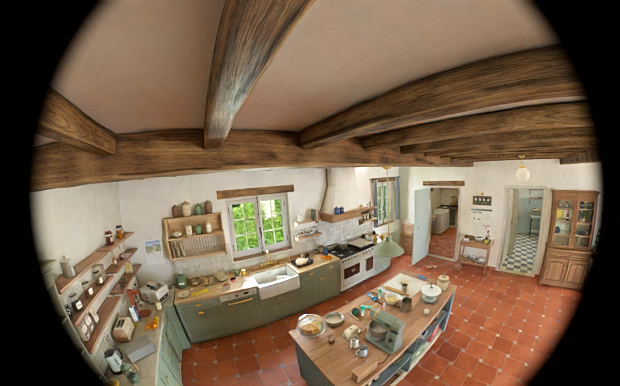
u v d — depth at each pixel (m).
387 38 0.325
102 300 1.075
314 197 4.047
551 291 1.714
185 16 0.201
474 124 0.760
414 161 1.929
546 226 2.259
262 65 0.259
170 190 2.539
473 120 0.760
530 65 0.216
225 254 3.034
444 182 4.509
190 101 0.539
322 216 3.960
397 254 1.717
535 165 2.463
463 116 0.827
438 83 0.443
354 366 1.194
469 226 3.956
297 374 1.809
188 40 0.264
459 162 2.986
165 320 1.779
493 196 3.400
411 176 5.399
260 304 2.746
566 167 1.820
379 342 1.400
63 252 0.685
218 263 2.958
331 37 0.331
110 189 1.774
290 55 0.391
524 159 2.508
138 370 0.777
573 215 1.583
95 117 0.392
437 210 7.139
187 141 0.806
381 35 0.317
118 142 0.602
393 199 5.648
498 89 0.305
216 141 0.738
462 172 4.058
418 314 1.713
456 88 0.401
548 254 1.991
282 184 3.642
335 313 1.931
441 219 6.498
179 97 0.490
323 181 4.167
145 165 0.690
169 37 0.235
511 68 0.260
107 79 0.259
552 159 2.096
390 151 1.666
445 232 6.693
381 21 0.273
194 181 2.760
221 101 0.369
